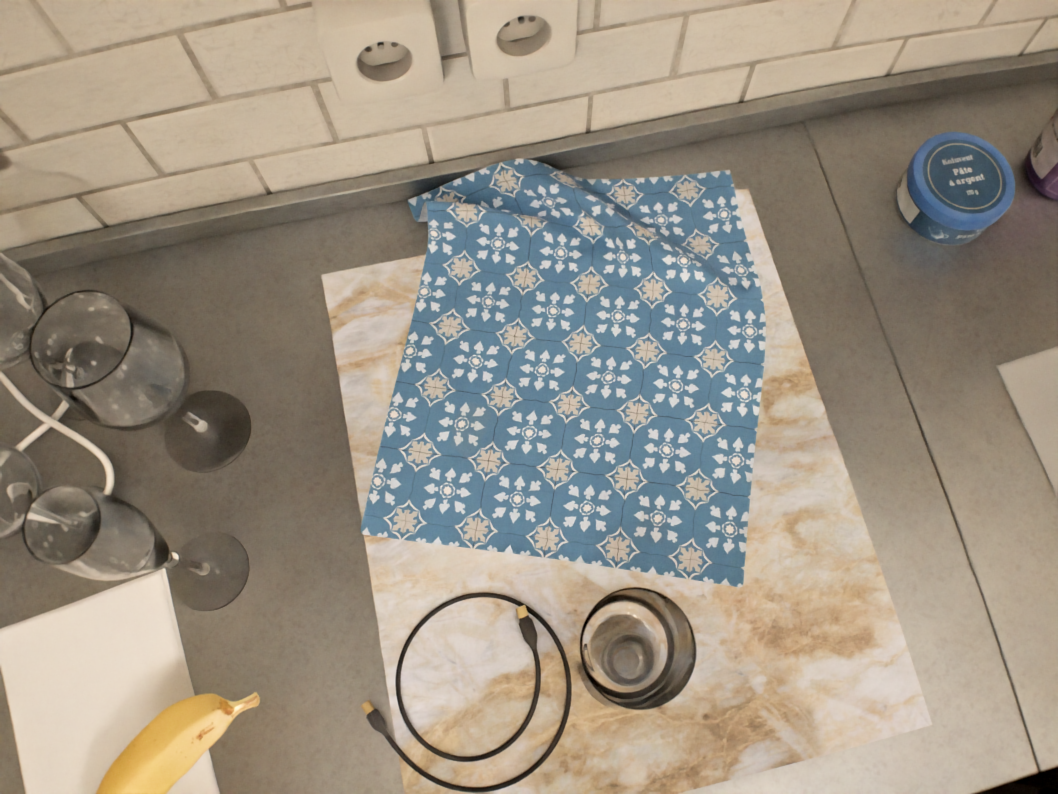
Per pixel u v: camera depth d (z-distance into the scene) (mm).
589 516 677
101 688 636
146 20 538
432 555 668
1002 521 679
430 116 697
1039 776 675
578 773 619
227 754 624
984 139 794
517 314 733
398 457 692
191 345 727
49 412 708
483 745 625
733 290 732
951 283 746
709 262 743
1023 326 733
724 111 767
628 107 746
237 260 753
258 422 705
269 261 752
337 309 736
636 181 777
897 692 636
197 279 747
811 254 755
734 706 633
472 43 578
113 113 610
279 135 678
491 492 683
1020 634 650
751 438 698
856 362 722
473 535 672
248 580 664
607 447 695
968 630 652
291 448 698
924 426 704
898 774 619
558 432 699
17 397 704
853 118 800
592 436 698
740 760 621
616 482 686
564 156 763
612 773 619
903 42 745
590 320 731
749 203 769
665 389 711
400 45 584
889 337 730
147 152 661
